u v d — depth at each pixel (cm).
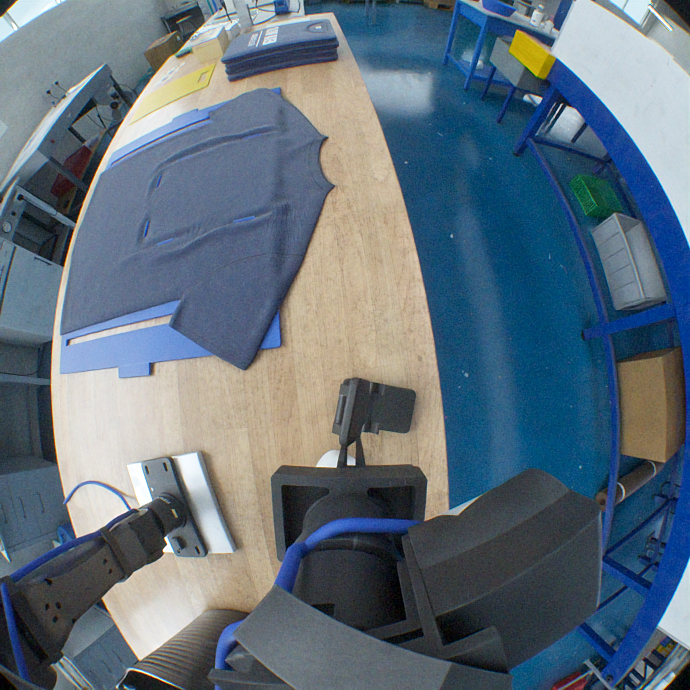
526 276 121.6
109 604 31.0
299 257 40.3
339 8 206.5
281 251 40.3
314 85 49.3
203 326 38.9
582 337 113.8
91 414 39.1
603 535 77.9
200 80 55.4
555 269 121.3
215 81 54.0
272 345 38.3
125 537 18.8
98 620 73.4
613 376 91.1
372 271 39.9
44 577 6.4
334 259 40.5
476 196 130.5
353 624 5.1
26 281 91.6
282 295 39.1
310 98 48.2
